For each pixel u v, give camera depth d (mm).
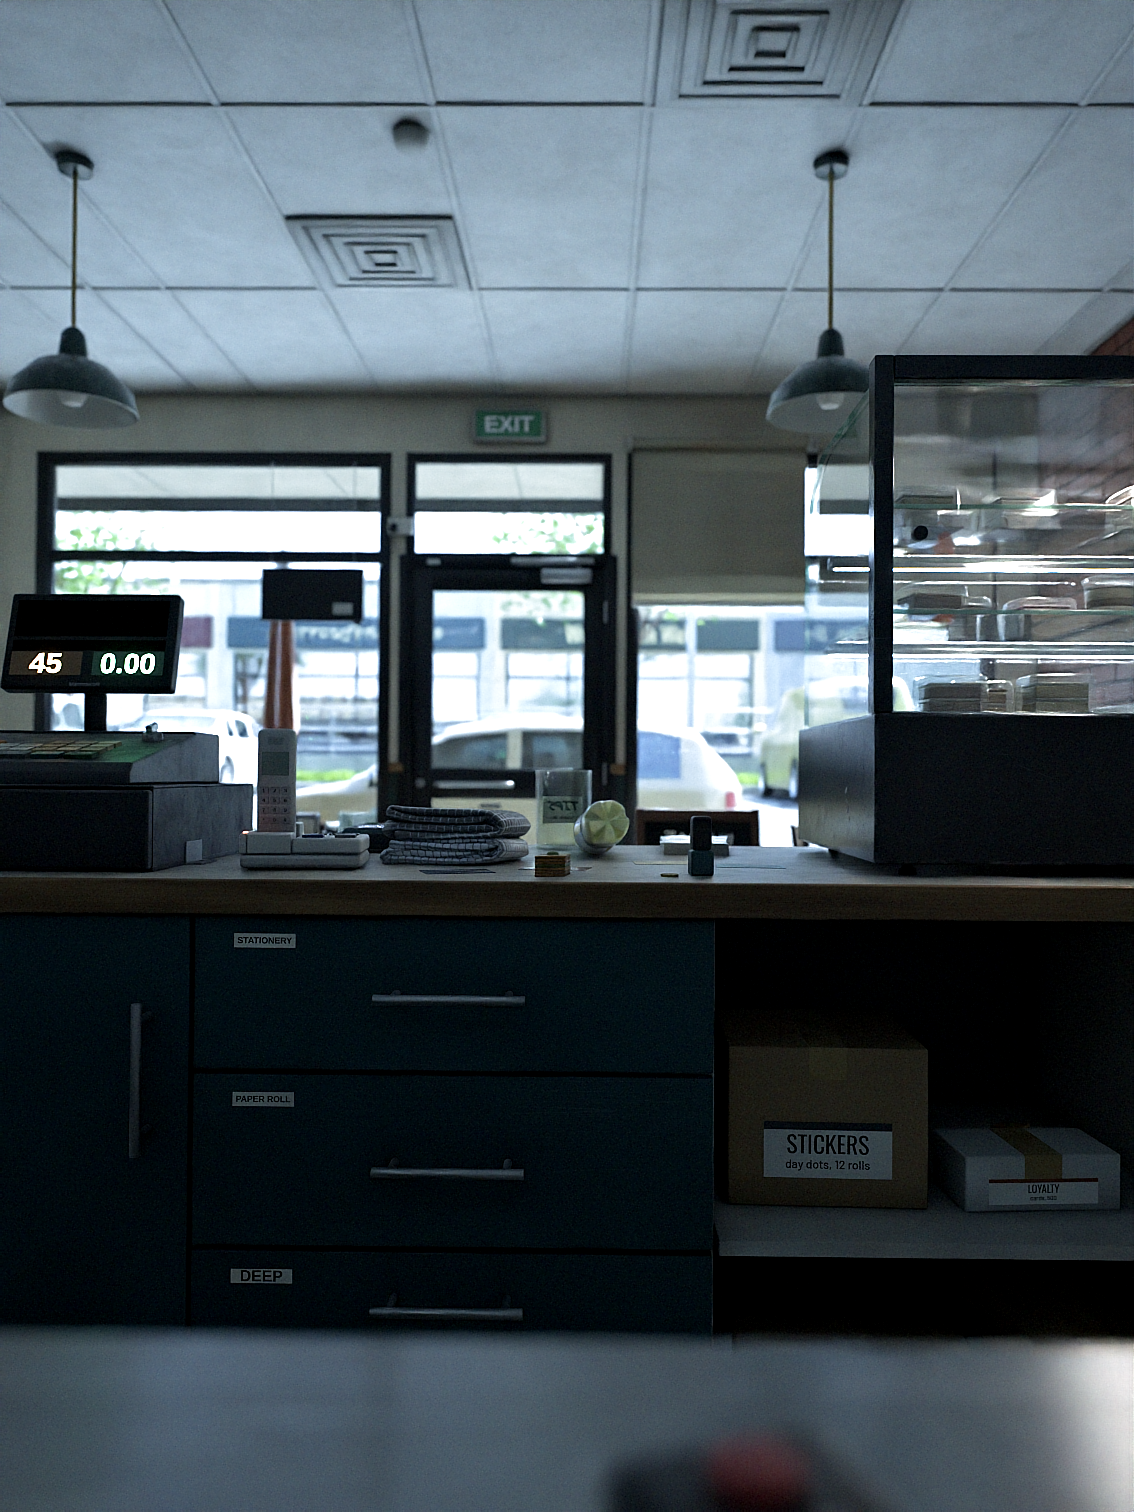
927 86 3074
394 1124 1294
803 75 3003
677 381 5382
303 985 1297
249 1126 1296
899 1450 237
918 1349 279
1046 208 3727
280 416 5592
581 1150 1291
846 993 1918
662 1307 1288
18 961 1301
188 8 2779
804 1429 211
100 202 3729
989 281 4277
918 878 1364
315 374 5323
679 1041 1291
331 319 4678
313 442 5588
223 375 5344
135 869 1380
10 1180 1298
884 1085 1430
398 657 5570
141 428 5599
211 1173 1295
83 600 1685
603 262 4140
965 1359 274
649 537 5529
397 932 1296
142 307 4569
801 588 5517
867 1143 1429
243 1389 259
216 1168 1295
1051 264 4132
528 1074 1302
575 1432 243
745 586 5520
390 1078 1294
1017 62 2967
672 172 3520
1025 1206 1422
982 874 1428
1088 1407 254
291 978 1297
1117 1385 263
